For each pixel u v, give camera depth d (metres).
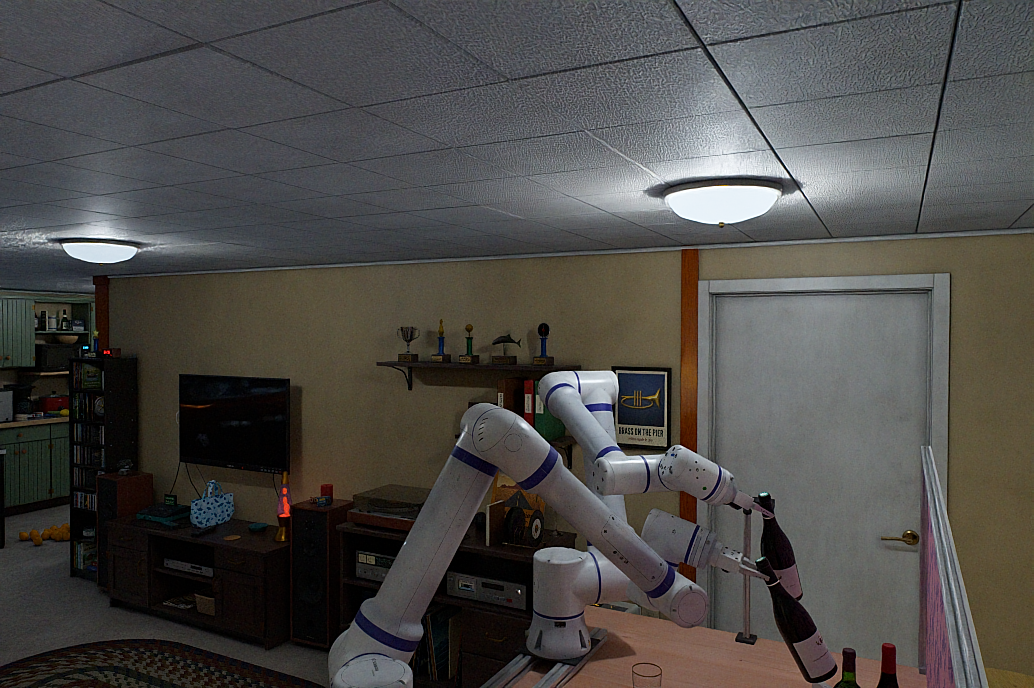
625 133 1.516
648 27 0.988
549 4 0.919
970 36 1.013
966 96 1.272
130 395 5.268
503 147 1.633
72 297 8.085
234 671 3.840
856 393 3.217
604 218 2.652
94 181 2.021
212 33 1.012
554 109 1.363
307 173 1.911
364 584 3.747
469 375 4.036
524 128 1.480
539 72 1.162
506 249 3.662
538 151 1.668
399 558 1.662
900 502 3.144
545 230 2.970
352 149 1.654
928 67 1.132
